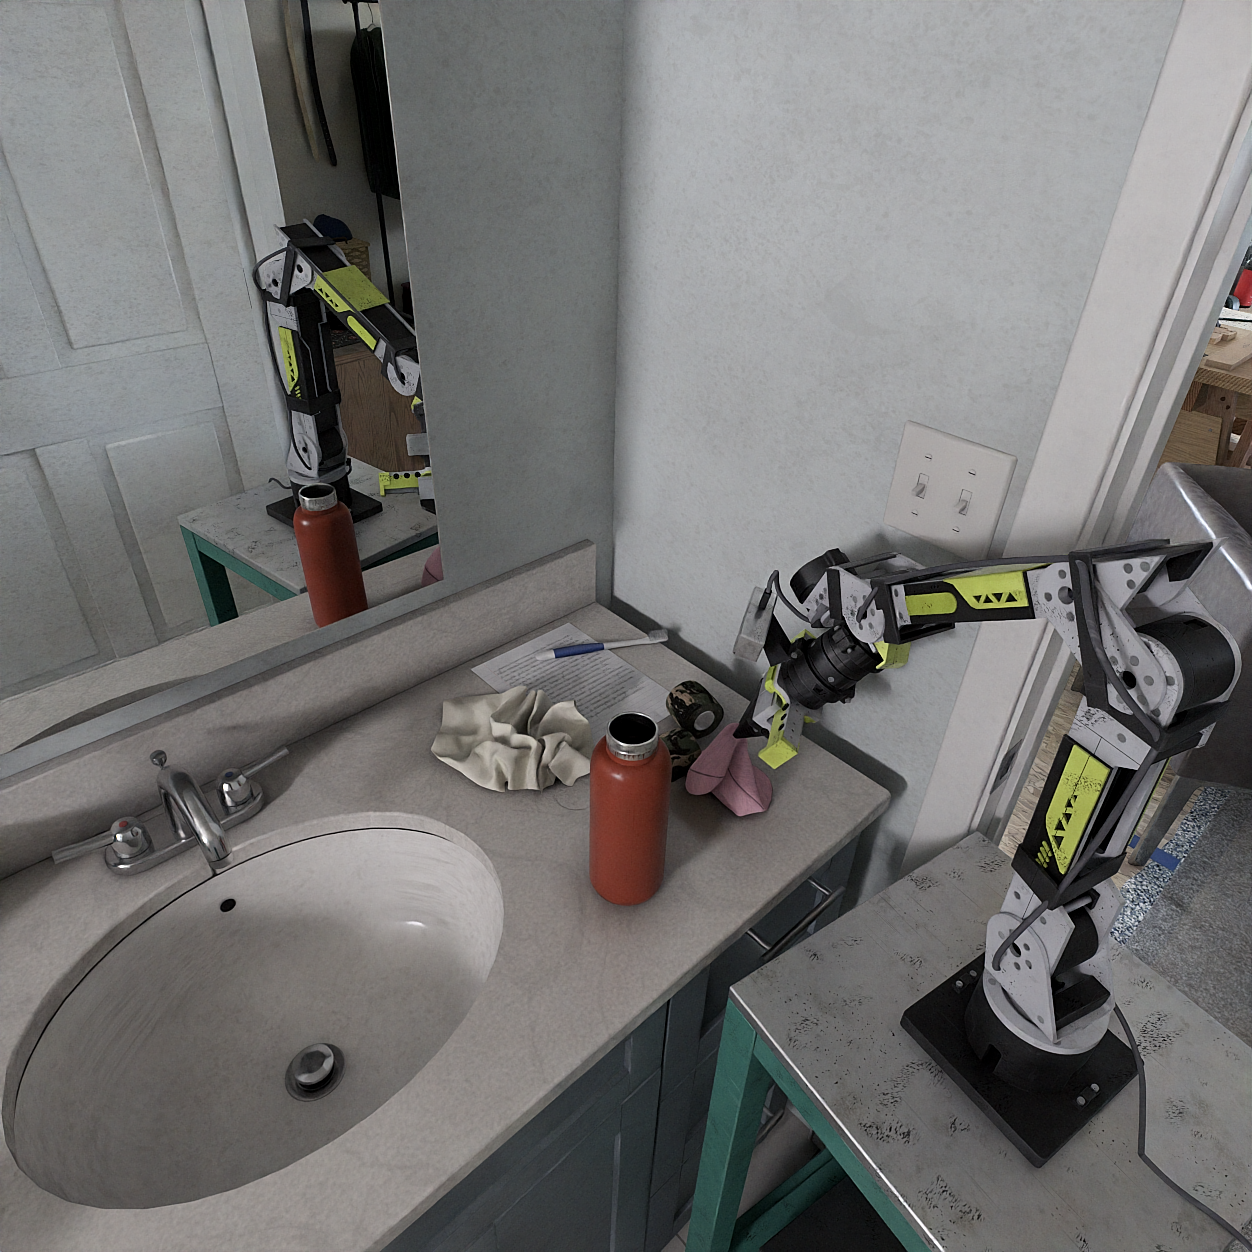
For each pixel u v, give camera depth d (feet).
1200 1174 2.162
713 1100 2.916
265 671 3.133
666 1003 2.699
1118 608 1.704
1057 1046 2.144
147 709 2.899
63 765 2.716
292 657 3.203
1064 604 1.803
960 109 2.273
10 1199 2.009
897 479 2.821
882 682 3.220
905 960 2.639
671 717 3.484
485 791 3.119
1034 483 2.456
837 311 2.773
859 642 2.567
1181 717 1.806
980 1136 2.221
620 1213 3.348
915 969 2.614
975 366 2.503
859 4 2.364
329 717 3.358
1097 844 1.833
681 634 4.031
